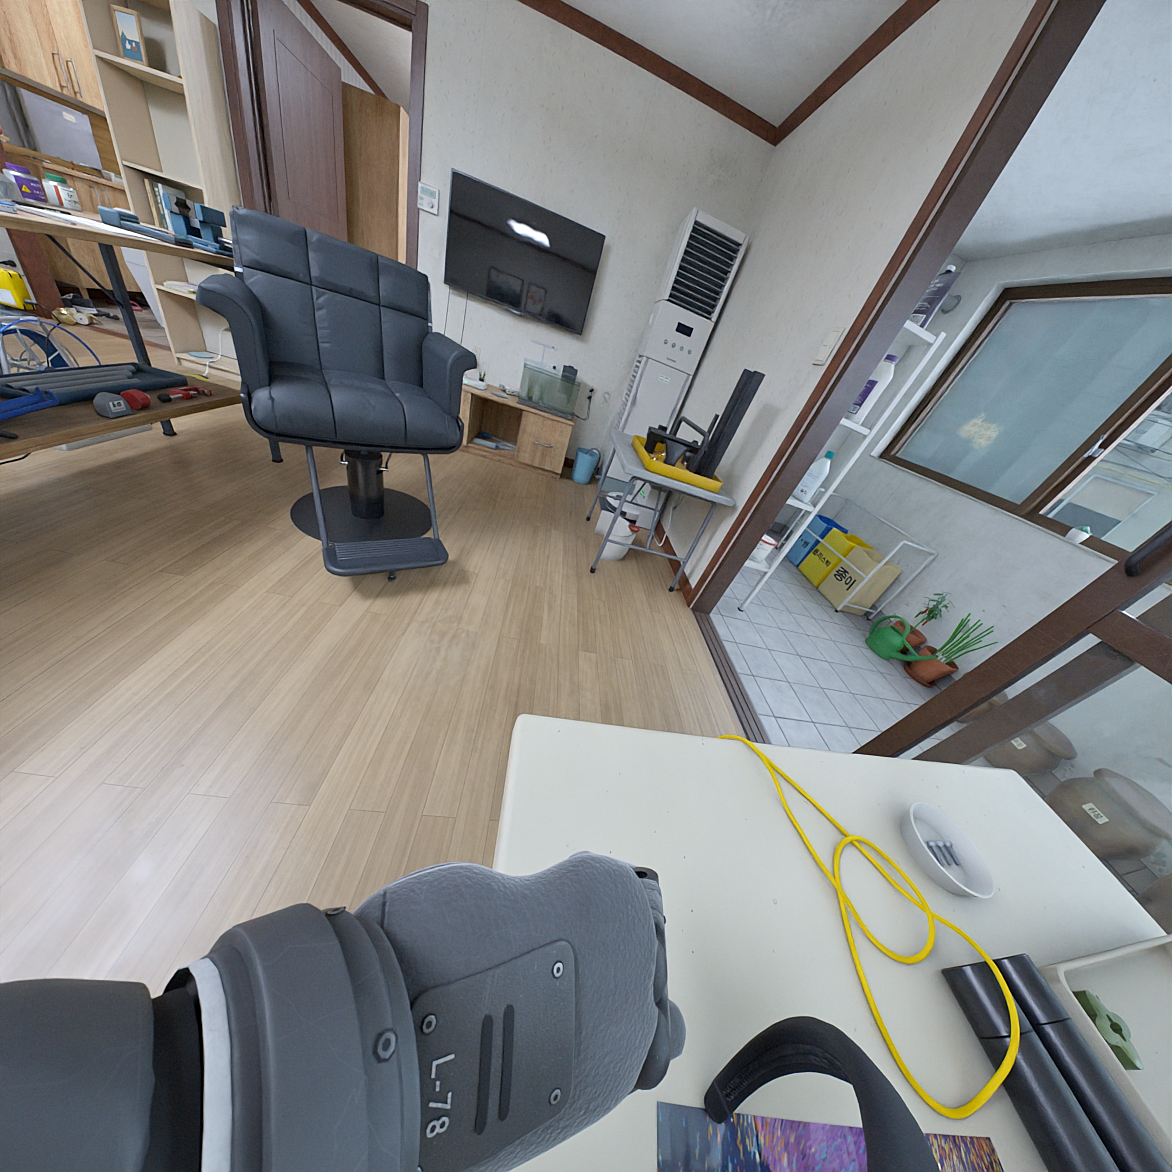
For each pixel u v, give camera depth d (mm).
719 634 1635
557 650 1224
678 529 2073
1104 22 843
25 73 1832
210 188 1695
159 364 2070
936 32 943
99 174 2510
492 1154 64
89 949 449
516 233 1996
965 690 652
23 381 935
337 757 752
